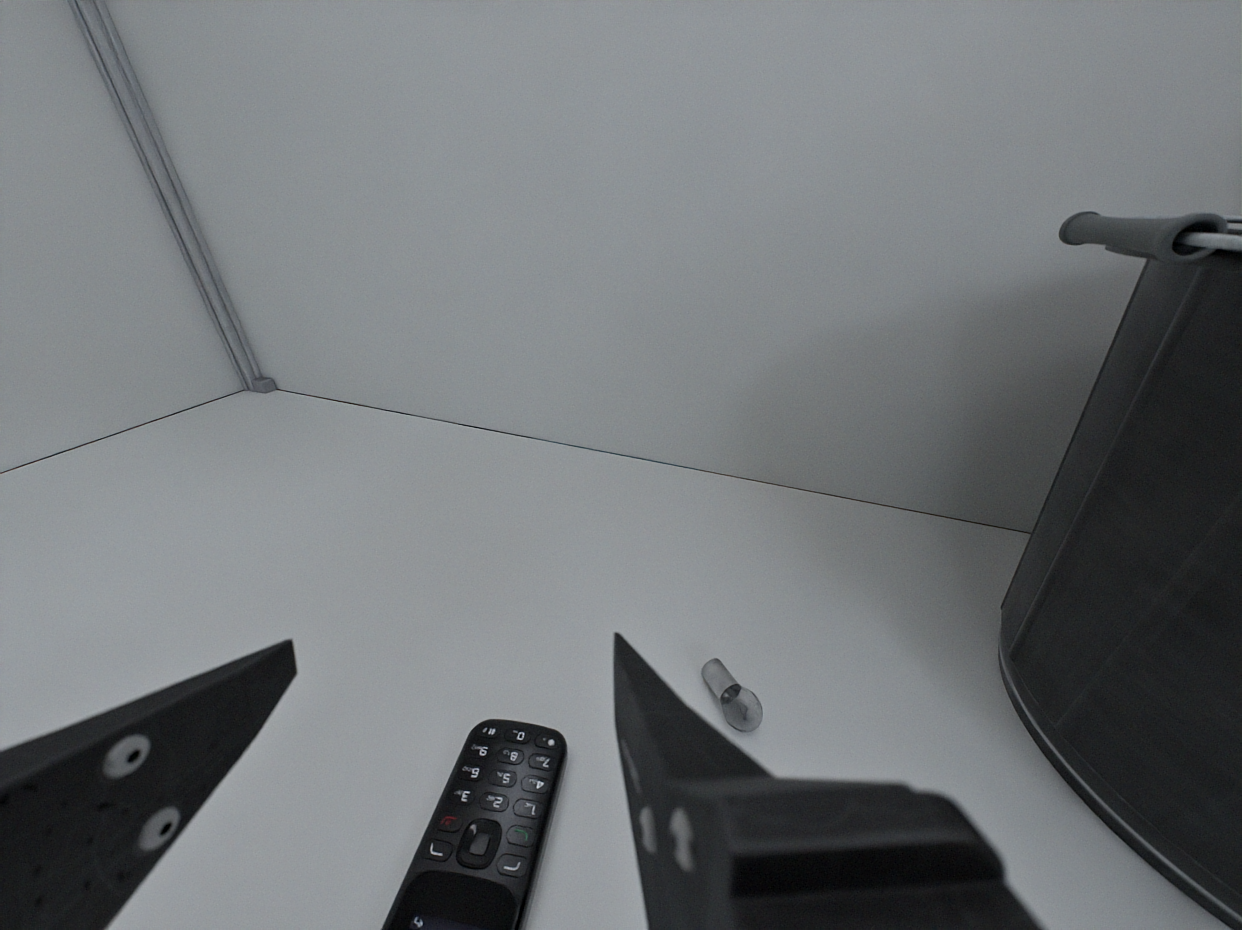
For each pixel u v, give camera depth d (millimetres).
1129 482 194
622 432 509
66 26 425
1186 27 259
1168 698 184
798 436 451
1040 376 366
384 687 270
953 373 383
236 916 184
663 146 361
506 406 538
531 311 466
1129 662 196
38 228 431
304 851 203
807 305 389
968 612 343
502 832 199
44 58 416
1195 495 168
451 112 393
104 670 271
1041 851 216
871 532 422
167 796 82
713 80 332
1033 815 228
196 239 536
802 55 311
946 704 278
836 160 334
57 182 437
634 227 397
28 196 422
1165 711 186
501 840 196
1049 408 375
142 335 518
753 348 420
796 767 243
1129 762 203
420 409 580
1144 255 174
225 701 93
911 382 396
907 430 418
